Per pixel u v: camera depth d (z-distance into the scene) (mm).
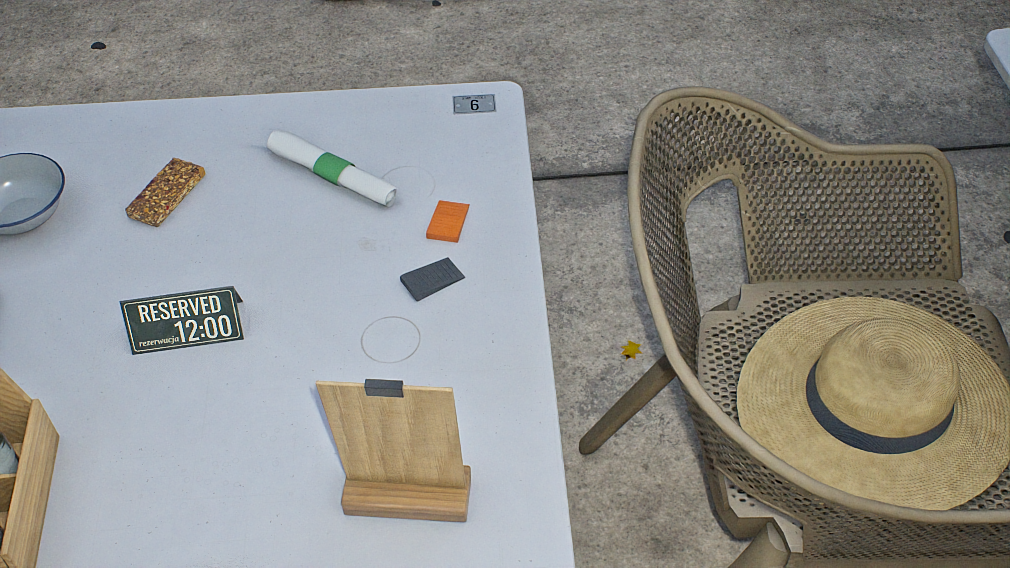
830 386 1462
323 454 1166
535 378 1223
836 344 1482
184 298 1236
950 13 2832
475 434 1178
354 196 1406
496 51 2768
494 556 1089
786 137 1562
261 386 1223
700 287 2274
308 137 1477
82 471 1158
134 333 1243
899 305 1634
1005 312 2219
